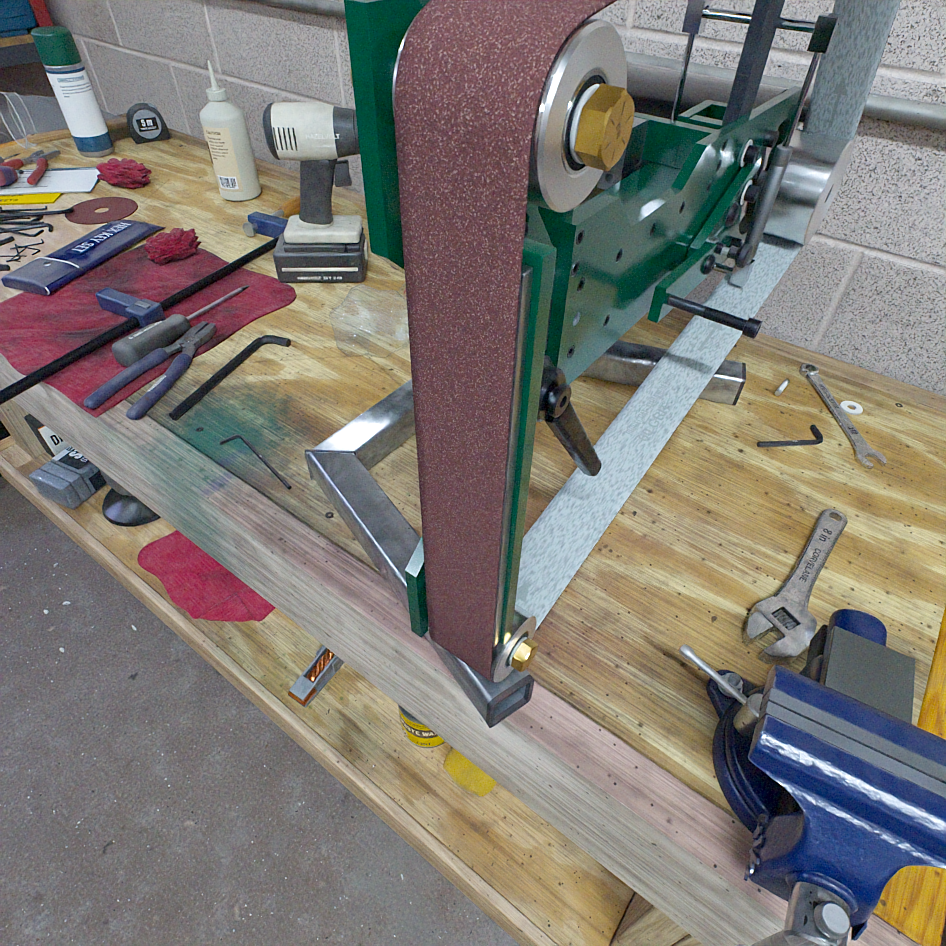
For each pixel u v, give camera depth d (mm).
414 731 887
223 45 1377
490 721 432
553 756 437
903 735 315
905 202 797
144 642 1476
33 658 1441
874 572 548
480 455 267
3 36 1601
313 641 1046
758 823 362
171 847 1175
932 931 366
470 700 451
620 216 400
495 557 308
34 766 1273
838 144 596
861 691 361
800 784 313
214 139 1019
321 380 730
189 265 922
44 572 1611
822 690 333
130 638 1483
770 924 380
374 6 185
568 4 172
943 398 733
